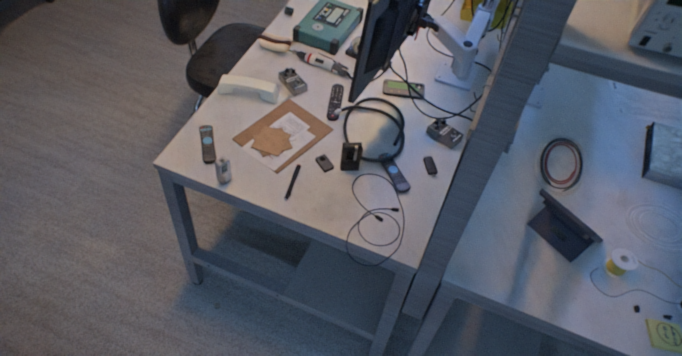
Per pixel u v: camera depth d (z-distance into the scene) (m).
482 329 2.019
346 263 2.160
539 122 1.938
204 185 1.703
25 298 2.312
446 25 1.565
